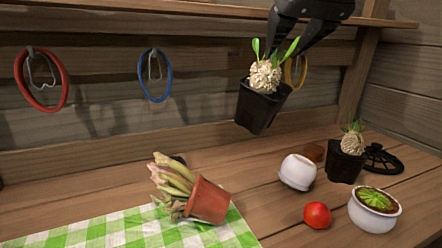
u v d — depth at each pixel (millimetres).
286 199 535
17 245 396
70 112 574
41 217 455
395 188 591
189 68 608
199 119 744
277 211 498
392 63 882
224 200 429
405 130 873
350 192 568
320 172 643
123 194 526
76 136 603
